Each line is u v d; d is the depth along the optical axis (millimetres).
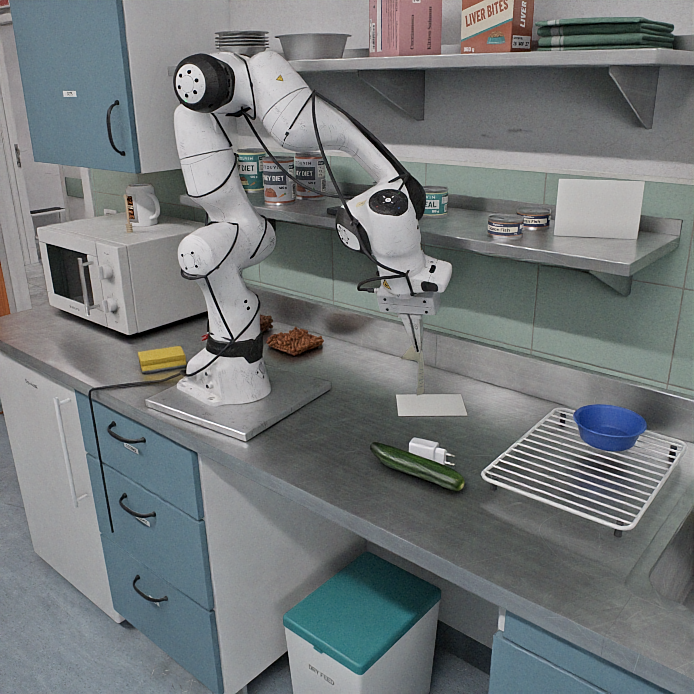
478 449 1344
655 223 1297
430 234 1327
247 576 1700
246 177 1822
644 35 1032
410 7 1260
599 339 1444
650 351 1379
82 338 1962
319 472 1275
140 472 1656
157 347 1886
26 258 6447
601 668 930
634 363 1408
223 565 1624
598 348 1451
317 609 1694
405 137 1617
